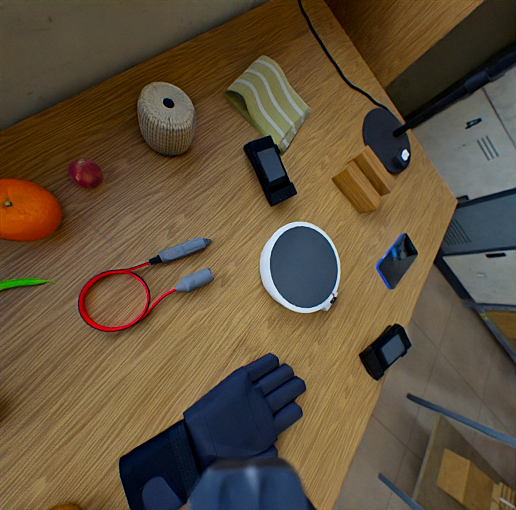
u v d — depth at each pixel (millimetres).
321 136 488
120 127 321
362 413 434
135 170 321
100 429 267
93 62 305
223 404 301
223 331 343
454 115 1170
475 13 1172
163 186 335
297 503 83
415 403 1654
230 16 444
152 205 325
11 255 255
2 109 264
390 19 604
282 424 340
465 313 2100
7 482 230
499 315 1934
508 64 383
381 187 473
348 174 446
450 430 1439
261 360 345
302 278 370
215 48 405
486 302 1899
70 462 252
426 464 1307
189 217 345
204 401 304
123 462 256
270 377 346
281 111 442
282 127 438
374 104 586
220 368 334
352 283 469
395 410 1560
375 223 525
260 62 422
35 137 278
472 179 1324
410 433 1591
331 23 555
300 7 509
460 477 1269
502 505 1515
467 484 1249
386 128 561
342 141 514
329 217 466
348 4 632
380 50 661
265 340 370
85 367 269
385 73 692
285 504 83
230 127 396
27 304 255
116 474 268
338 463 397
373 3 602
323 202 465
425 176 643
